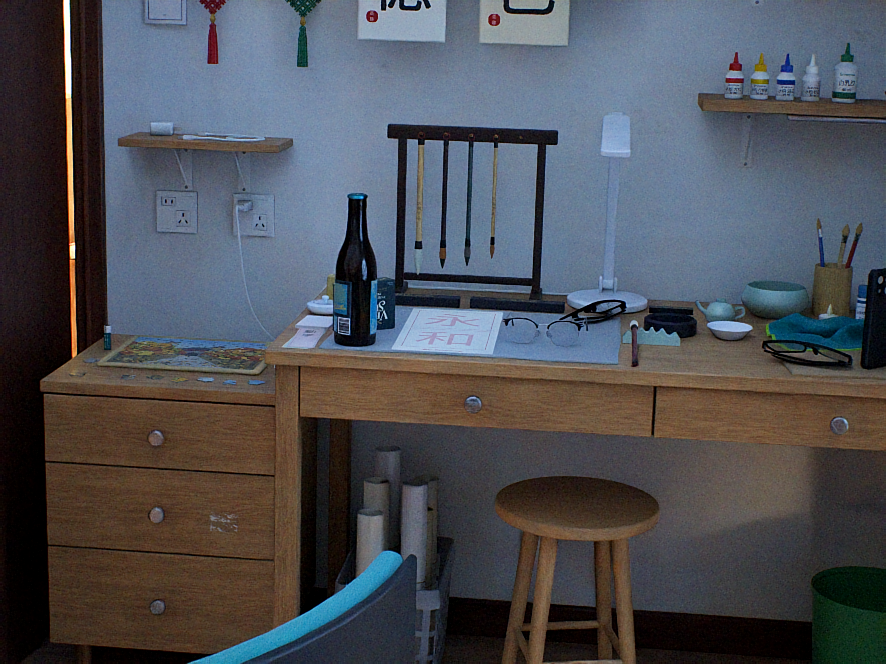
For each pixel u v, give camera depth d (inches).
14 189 116.62
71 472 114.99
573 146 122.38
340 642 46.77
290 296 127.46
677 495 127.56
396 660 50.75
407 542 117.96
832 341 108.56
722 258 123.01
